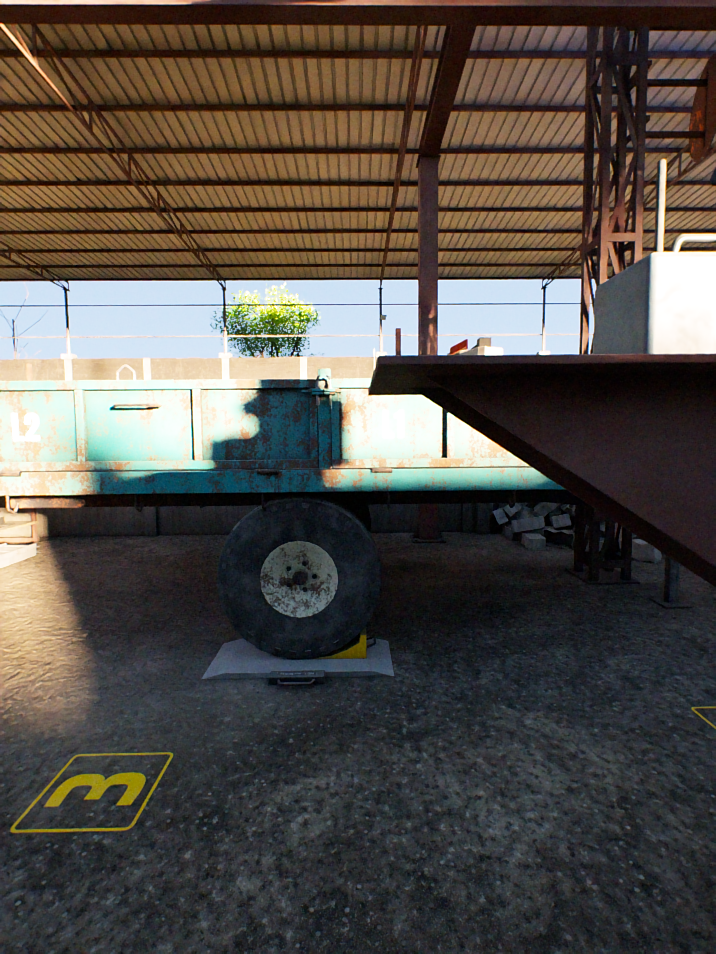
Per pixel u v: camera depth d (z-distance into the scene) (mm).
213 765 1447
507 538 4606
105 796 1325
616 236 3044
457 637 2352
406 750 1509
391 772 1410
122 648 2261
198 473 1940
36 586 3228
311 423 1936
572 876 1073
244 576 2032
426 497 2314
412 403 1963
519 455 720
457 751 1502
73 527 4873
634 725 1628
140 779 1389
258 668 2000
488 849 1145
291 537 2031
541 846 1152
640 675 1965
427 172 4264
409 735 1584
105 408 1945
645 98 2984
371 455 1976
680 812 1252
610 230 3044
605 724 1635
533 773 1401
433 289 4340
